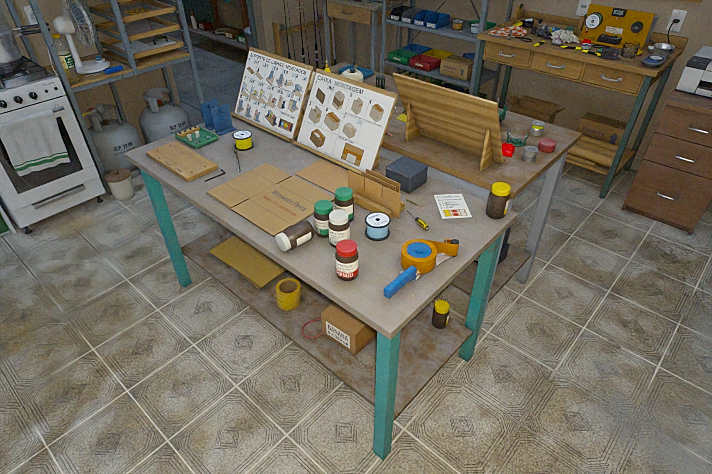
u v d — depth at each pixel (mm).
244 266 2254
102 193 3052
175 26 3082
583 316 2308
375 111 1791
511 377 2041
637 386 1999
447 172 1789
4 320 2329
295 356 2140
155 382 2041
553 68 2926
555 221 2916
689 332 2223
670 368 2068
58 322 2315
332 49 4779
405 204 1686
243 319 2317
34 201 2754
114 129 3175
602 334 2219
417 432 1849
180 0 3002
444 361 1847
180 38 6074
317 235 1545
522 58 3029
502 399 1958
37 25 2669
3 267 2638
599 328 2248
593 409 1918
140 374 2073
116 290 2485
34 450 1809
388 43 4342
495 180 1694
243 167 1904
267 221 1603
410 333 1959
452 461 1758
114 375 2072
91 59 3111
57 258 2693
